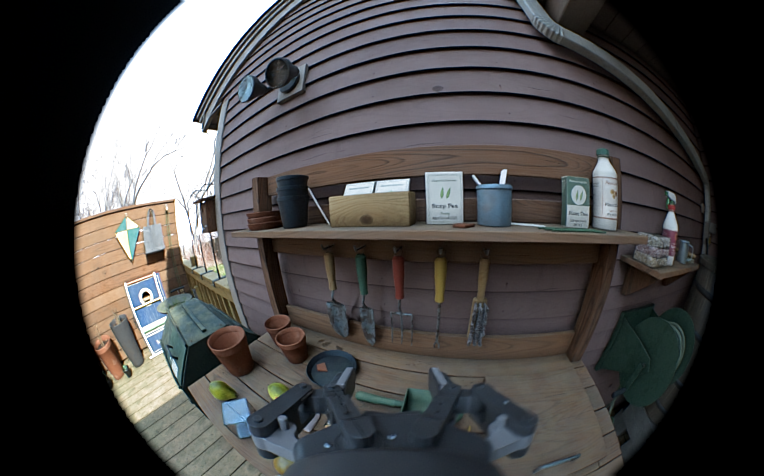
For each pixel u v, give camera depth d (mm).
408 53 451
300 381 444
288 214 470
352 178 528
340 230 389
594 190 290
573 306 450
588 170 327
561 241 266
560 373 345
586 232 256
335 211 440
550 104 364
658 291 263
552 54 287
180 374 267
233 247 910
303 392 84
